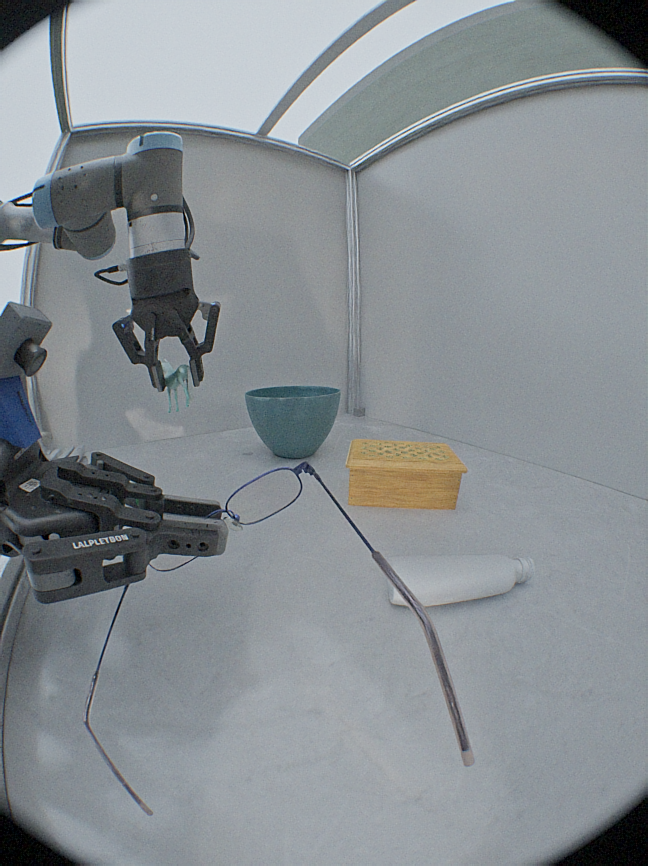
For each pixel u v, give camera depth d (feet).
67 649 0.356
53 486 0.316
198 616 0.572
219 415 2.318
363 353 2.829
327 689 0.403
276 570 0.770
